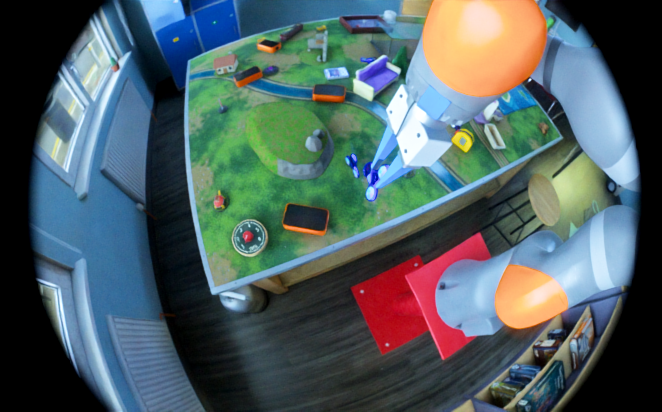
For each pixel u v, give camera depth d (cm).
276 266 65.1
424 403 116.5
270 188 73.9
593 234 20.7
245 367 125.6
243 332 135.3
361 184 75.3
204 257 64.9
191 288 143.6
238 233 66.6
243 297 98.4
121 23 105.4
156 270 140.0
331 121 84.4
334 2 223.6
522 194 180.1
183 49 165.3
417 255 157.3
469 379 121.6
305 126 77.7
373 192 46.4
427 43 19.9
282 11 213.7
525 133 90.1
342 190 74.3
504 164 81.4
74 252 59.4
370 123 84.6
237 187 73.8
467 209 172.3
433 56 20.1
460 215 170.2
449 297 66.1
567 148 214.0
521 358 112.8
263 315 140.7
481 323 58.5
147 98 185.3
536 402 62.0
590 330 75.7
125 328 74.3
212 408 107.9
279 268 64.9
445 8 14.9
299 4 212.2
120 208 115.4
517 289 34.9
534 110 99.3
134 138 145.1
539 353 106.0
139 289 109.3
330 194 73.7
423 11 323.0
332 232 69.4
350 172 76.7
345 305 145.4
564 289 25.0
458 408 102.5
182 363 113.2
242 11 192.1
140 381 62.0
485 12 12.2
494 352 128.5
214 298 142.5
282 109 80.6
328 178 75.7
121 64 116.4
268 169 76.4
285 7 209.8
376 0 233.7
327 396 120.5
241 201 72.1
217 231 68.2
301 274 129.9
